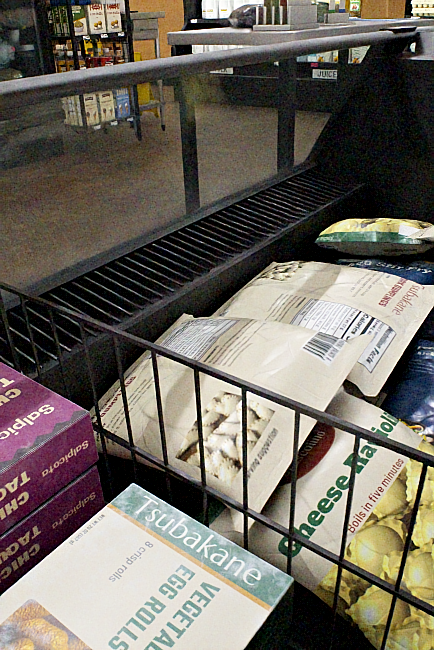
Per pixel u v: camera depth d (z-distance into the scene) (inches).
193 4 234.05
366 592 17.18
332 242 37.62
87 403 25.92
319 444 20.48
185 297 29.74
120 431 22.04
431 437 23.72
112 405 23.95
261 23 50.25
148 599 13.41
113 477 26.69
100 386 26.32
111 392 26.22
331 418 12.64
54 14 145.75
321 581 17.64
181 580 13.86
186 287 29.91
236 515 18.17
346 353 22.29
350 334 25.92
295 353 21.73
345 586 17.44
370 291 28.53
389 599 17.04
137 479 19.53
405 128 41.77
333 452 19.98
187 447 19.74
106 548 14.76
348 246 37.40
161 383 22.91
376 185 45.15
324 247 38.70
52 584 13.85
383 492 18.98
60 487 16.51
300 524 18.33
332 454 19.93
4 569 15.57
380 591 17.14
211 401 20.84
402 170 43.31
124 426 22.10
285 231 36.71
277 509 18.86
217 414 20.29
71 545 14.88
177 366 23.42
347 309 27.13
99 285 29.48
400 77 40.37
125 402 17.78
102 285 31.50
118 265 31.56
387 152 43.42
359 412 21.63
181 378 22.66
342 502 18.71
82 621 12.96
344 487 19.06
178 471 17.71
